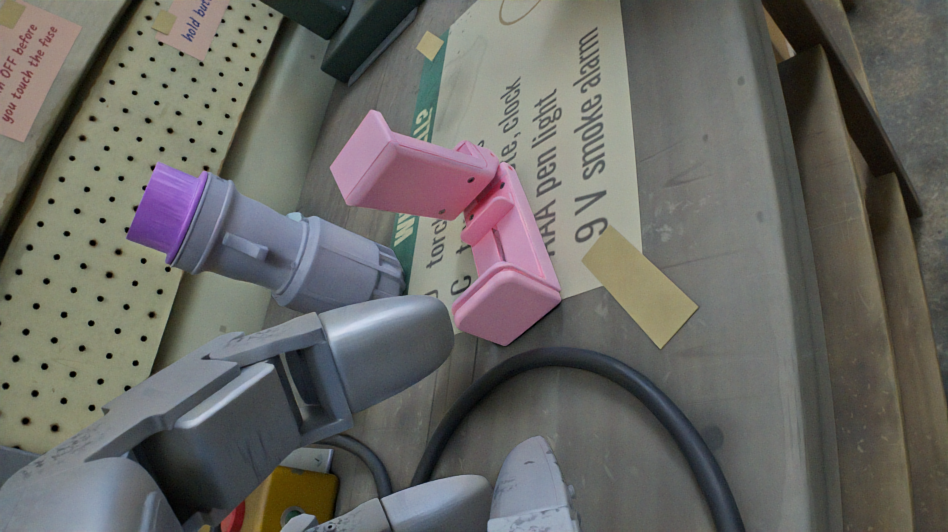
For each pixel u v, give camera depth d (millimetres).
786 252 164
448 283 310
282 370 118
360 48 614
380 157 221
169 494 100
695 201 195
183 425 90
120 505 65
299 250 303
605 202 232
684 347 178
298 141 683
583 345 214
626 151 232
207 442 91
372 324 122
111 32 542
